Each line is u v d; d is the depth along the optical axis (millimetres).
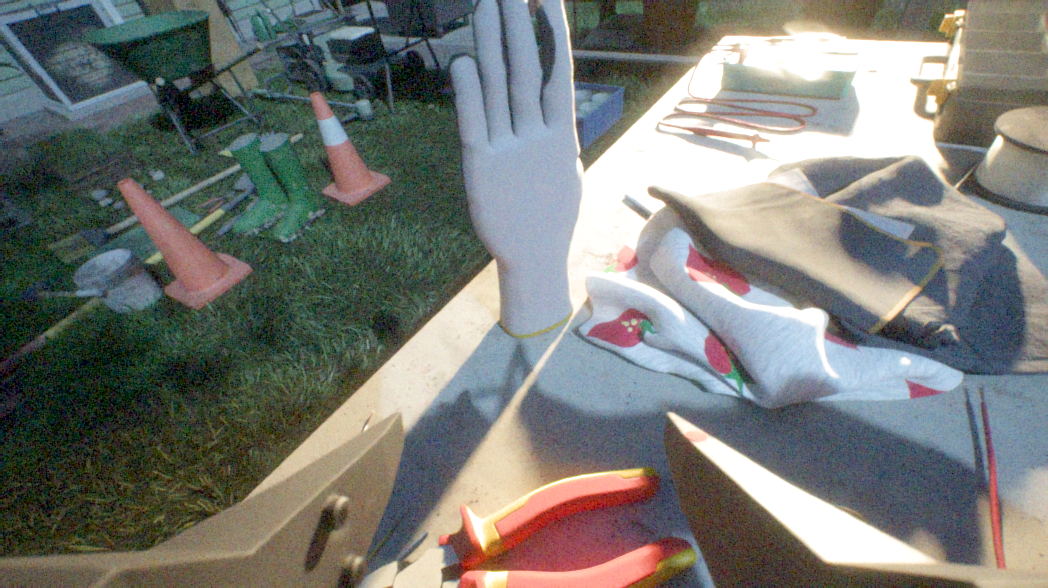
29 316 1735
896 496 244
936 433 265
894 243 332
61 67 3660
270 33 5023
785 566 72
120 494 1140
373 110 2955
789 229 348
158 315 1642
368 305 1543
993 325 299
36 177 2774
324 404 1261
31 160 2987
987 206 401
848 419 279
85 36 2605
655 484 253
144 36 2319
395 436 116
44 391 1460
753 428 283
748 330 280
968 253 310
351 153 2034
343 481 90
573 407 311
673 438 114
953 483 245
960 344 294
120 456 1224
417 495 281
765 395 286
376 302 1524
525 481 278
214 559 60
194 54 2576
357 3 6194
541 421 307
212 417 1256
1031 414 266
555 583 222
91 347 1587
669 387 312
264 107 3293
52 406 1405
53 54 3601
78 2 3611
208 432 1182
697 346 295
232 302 1662
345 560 92
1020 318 295
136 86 4064
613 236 444
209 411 1301
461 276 1587
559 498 252
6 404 1712
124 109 3847
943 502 239
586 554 245
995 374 287
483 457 294
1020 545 221
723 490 89
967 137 468
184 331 1580
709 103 634
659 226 408
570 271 415
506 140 258
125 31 2783
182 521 1068
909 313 291
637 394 312
